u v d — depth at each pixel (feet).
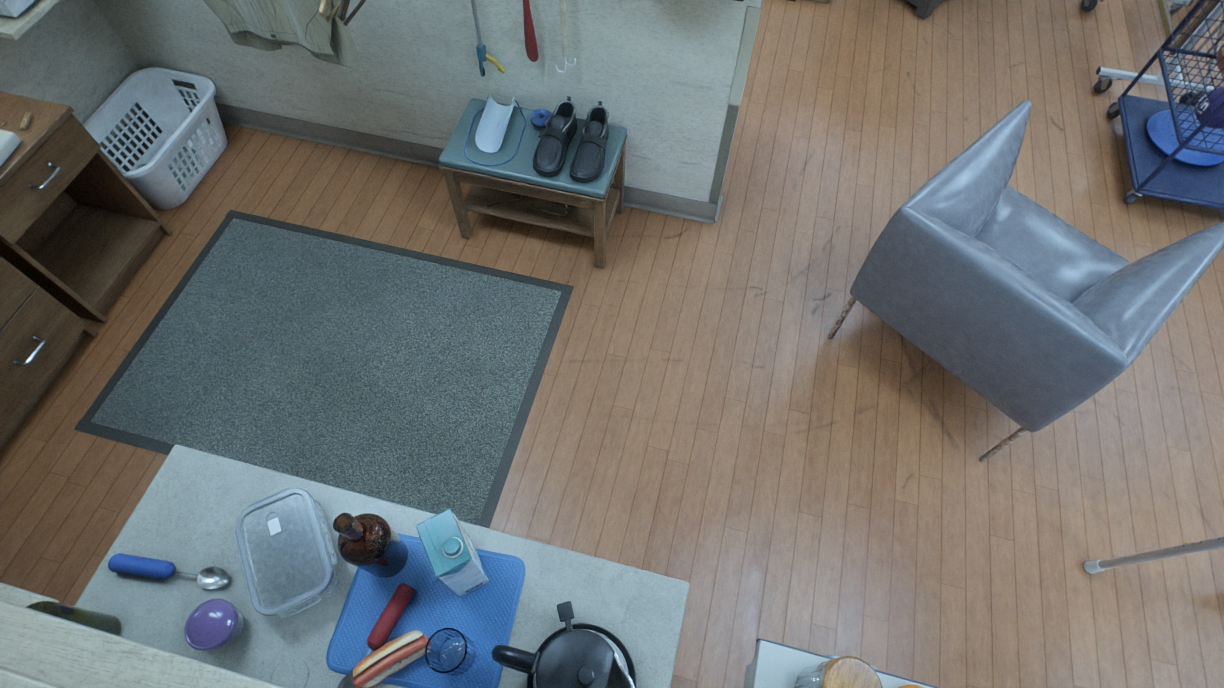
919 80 10.597
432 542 3.389
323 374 7.844
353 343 8.057
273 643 3.724
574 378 7.878
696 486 7.247
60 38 8.250
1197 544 5.726
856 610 6.638
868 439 7.547
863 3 11.577
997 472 7.374
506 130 7.879
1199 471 7.413
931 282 6.322
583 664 3.030
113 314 8.228
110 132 9.192
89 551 6.817
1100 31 11.282
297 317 8.229
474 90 8.196
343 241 8.821
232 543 3.992
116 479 7.195
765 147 9.812
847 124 10.077
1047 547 6.973
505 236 8.920
